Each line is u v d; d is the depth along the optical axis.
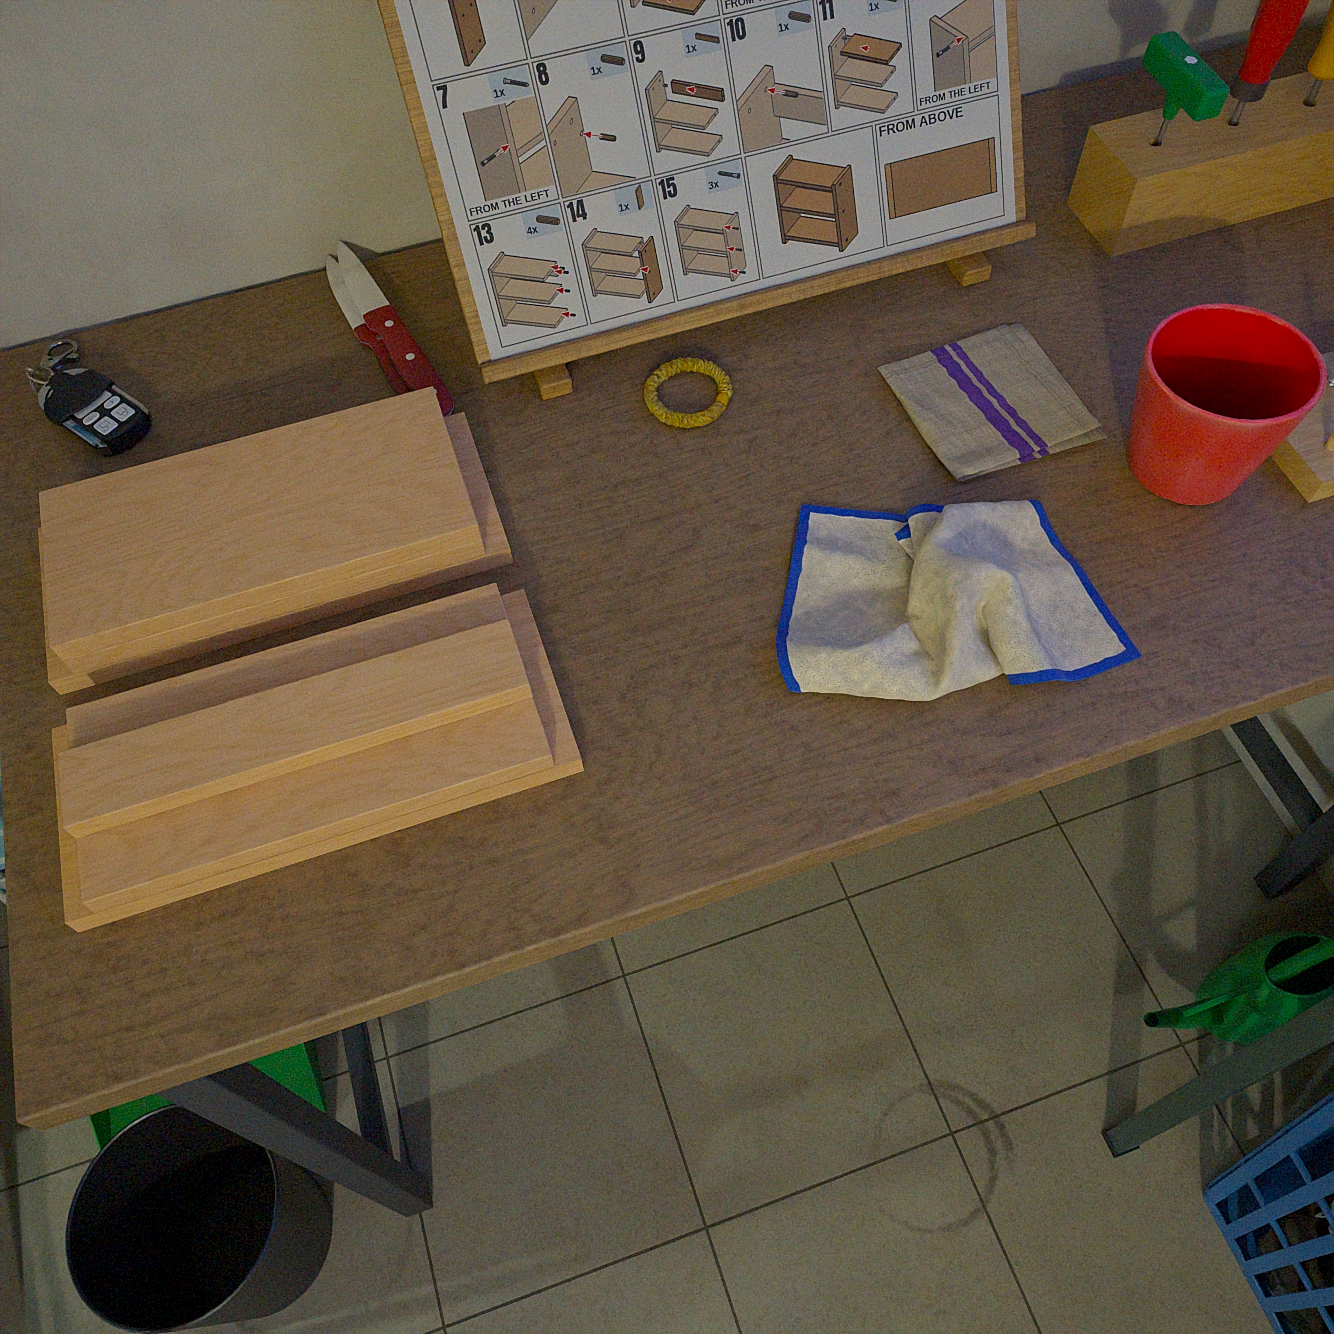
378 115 0.862
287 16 0.785
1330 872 1.451
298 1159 0.953
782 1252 1.275
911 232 0.880
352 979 0.637
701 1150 1.332
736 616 0.752
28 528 0.811
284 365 0.886
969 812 0.699
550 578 0.773
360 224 0.931
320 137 0.861
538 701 0.706
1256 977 1.277
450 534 0.737
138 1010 0.632
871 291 0.906
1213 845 1.501
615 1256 1.278
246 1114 0.811
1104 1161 1.311
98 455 0.845
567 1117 1.356
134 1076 0.614
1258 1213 1.150
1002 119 0.861
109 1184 1.141
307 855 0.671
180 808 0.659
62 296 0.897
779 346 0.878
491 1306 1.257
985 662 0.709
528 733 0.677
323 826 0.651
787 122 0.821
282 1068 1.393
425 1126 1.356
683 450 0.827
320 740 0.661
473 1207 1.309
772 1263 1.269
